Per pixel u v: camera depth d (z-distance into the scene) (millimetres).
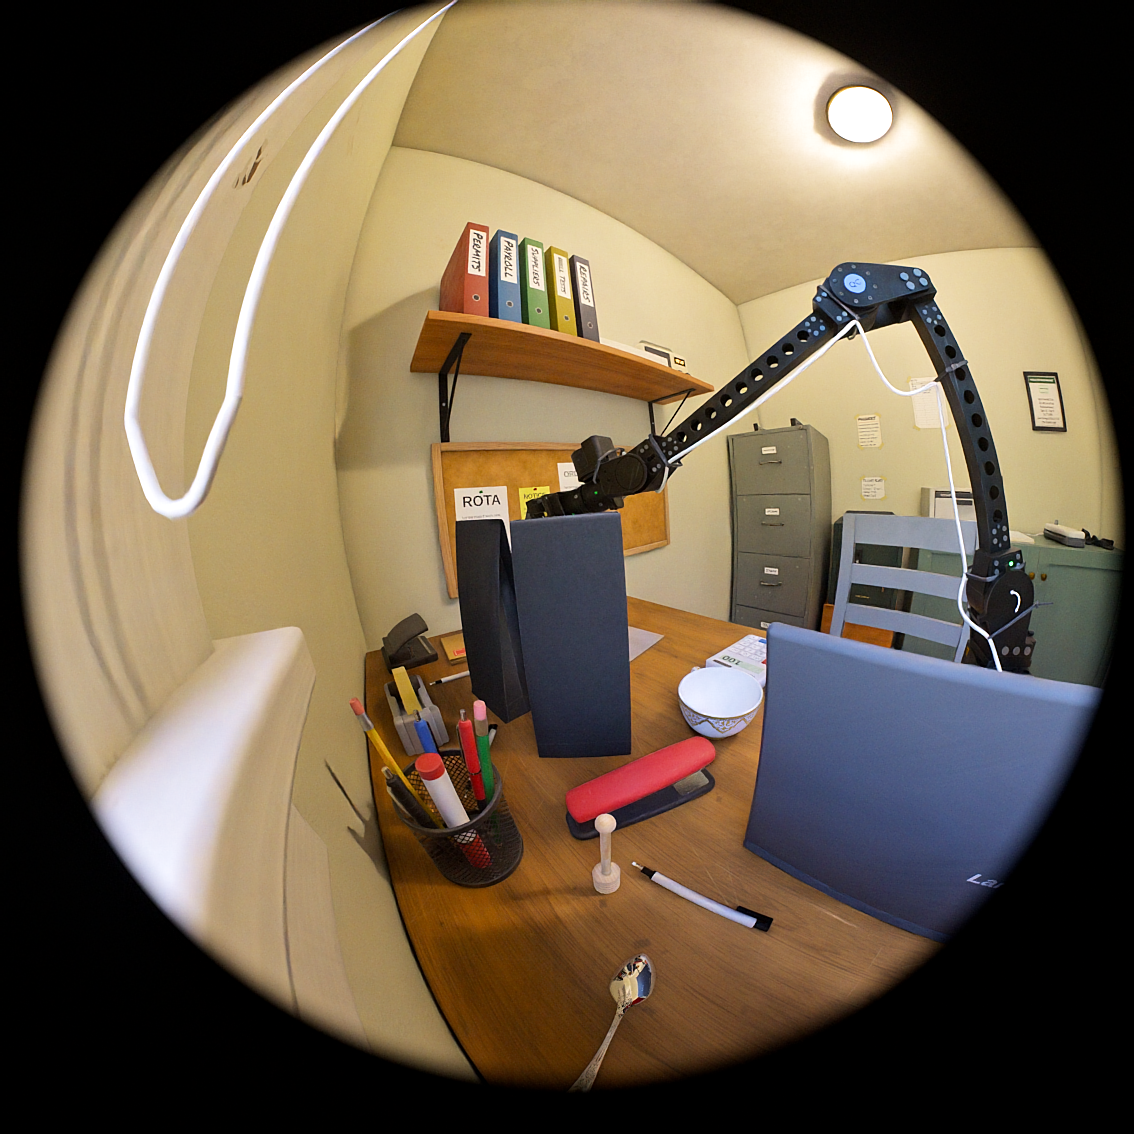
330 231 220
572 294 633
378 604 662
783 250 1050
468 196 639
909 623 465
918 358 878
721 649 491
